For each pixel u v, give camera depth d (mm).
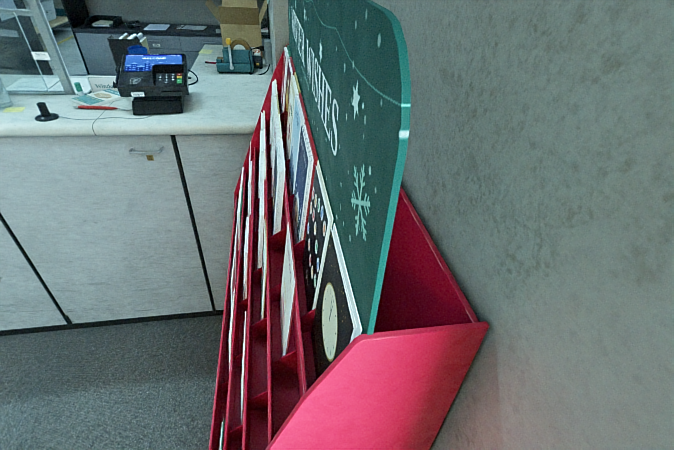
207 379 1620
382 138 202
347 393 308
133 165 1293
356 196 276
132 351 1711
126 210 1397
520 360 252
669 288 154
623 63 168
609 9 173
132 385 1583
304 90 650
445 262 357
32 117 1124
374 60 208
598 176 183
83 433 1426
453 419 361
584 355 199
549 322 223
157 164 1304
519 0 233
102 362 1661
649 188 159
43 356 1672
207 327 1835
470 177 302
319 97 454
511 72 244
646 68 158
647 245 162
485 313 292
